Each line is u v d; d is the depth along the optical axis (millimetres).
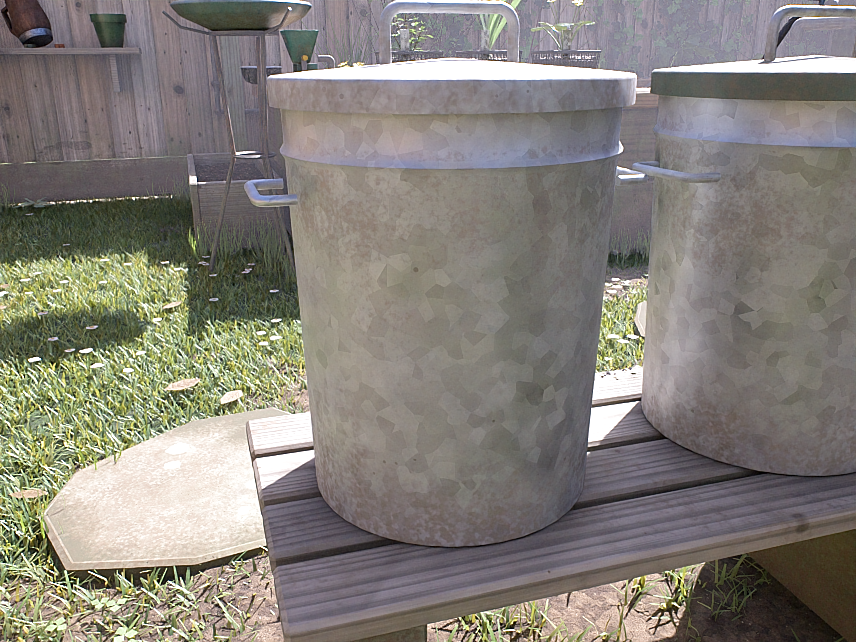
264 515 558
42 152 3072
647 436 672
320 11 3226
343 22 3266
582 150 448
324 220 466
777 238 543
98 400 1287
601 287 517
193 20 1818
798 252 541
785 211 535
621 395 747
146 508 952
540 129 426
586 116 442
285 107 456
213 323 1667
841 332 554
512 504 511
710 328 594
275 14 1779
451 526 508
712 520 544
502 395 478
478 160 422
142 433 1204
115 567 847
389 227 442
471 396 474
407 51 1881
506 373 473
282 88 455
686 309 610
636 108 2092
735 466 616
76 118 3077
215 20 1778
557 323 478
